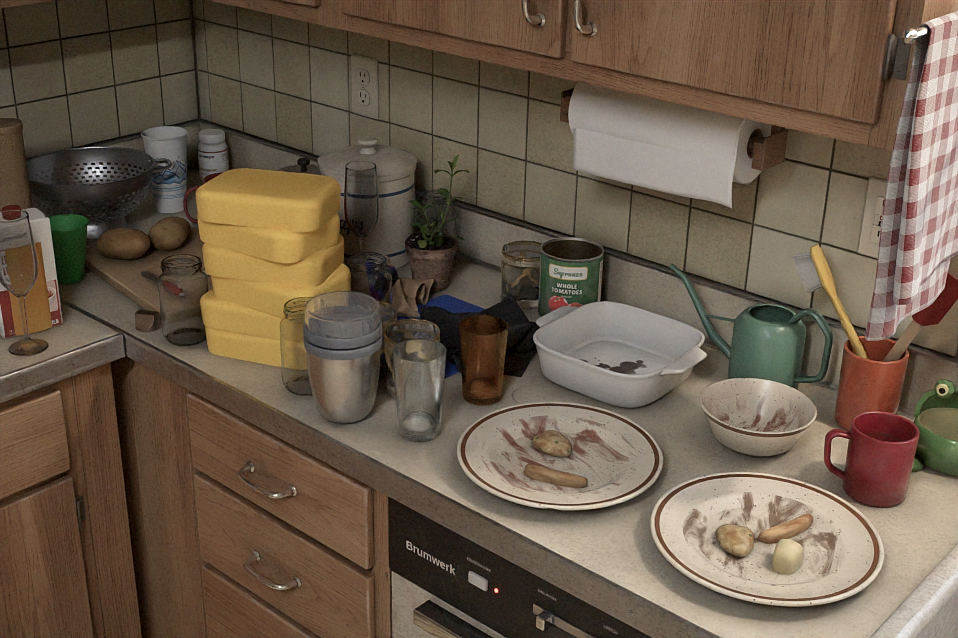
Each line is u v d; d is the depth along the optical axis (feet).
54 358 6.135
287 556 6.105
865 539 4.726
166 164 7.915
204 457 6.357
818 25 4.453
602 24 5.079
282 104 8.235
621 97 5.786
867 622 4.385
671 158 5.658
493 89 6.971
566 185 6.803
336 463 5.482
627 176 5.866
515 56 5.508
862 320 5.834
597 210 6.709
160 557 7.162
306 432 5.564
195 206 8.209
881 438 5.192
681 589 4.537
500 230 7.194
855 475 5.060
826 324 5.706
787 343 5.777
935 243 4.518
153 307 6.594
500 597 5.113
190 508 6.724
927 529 4.924
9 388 5.988
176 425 6.557
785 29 4.543
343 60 7.708
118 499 6.849
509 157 7.026
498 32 5.463
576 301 6.524
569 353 6.260
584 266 6.450
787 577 4.571
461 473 5.236
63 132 8.114
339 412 5.509
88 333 6.407
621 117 5.773
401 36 5.945
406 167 7.076
